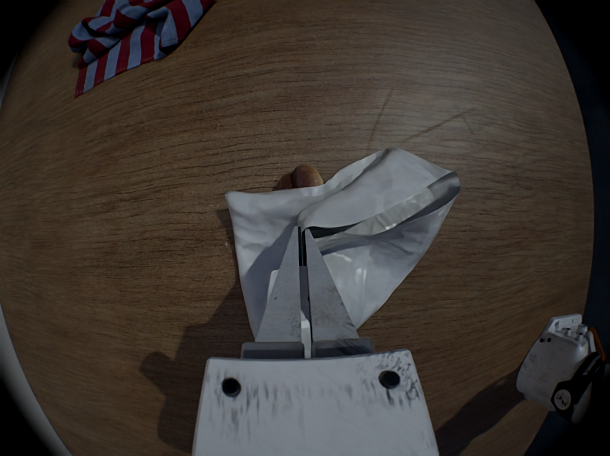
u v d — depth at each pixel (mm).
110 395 263
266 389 66
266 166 252
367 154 255
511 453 311
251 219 217
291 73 246
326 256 235
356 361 74
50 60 222
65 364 257
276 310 118
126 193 247
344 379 69
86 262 250
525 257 271
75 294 252
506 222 266
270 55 244
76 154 240
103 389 262
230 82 244
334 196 199
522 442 310
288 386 67
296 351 96
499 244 267
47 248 246
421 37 247
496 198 263
